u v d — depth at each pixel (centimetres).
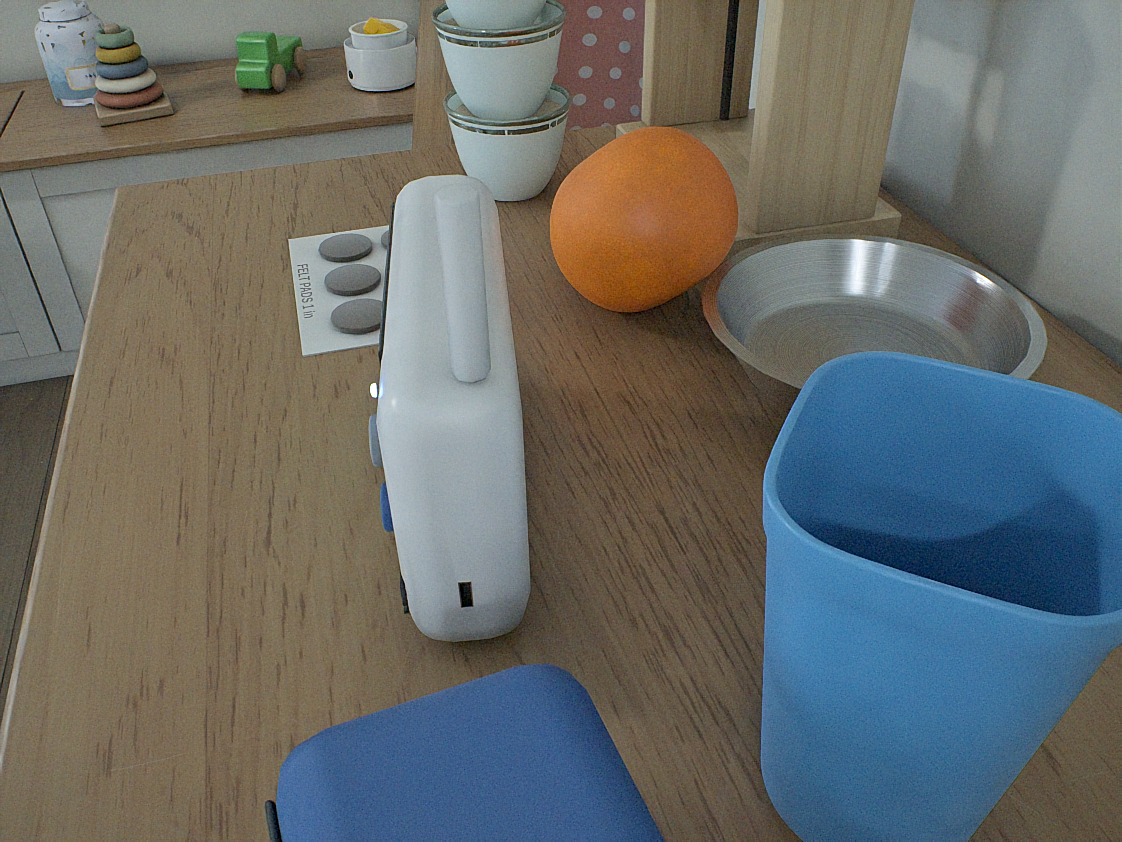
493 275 26.0
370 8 195.8
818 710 17.7
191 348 38.4
